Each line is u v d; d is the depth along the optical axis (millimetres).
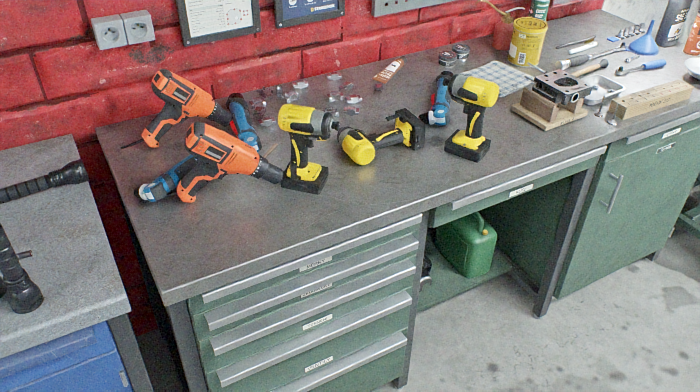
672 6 2014
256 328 1361
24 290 1077
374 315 1558
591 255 2100
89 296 1133
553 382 2030
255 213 1335
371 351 1680
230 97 1680
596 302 2323
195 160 1416
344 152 1537
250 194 1390
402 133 1520
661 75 1921
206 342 1336
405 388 2003
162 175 1356
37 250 1229
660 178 2032
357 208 1354
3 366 1067
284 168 1476
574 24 2258
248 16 1667
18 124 1533
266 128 1625
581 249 2032
